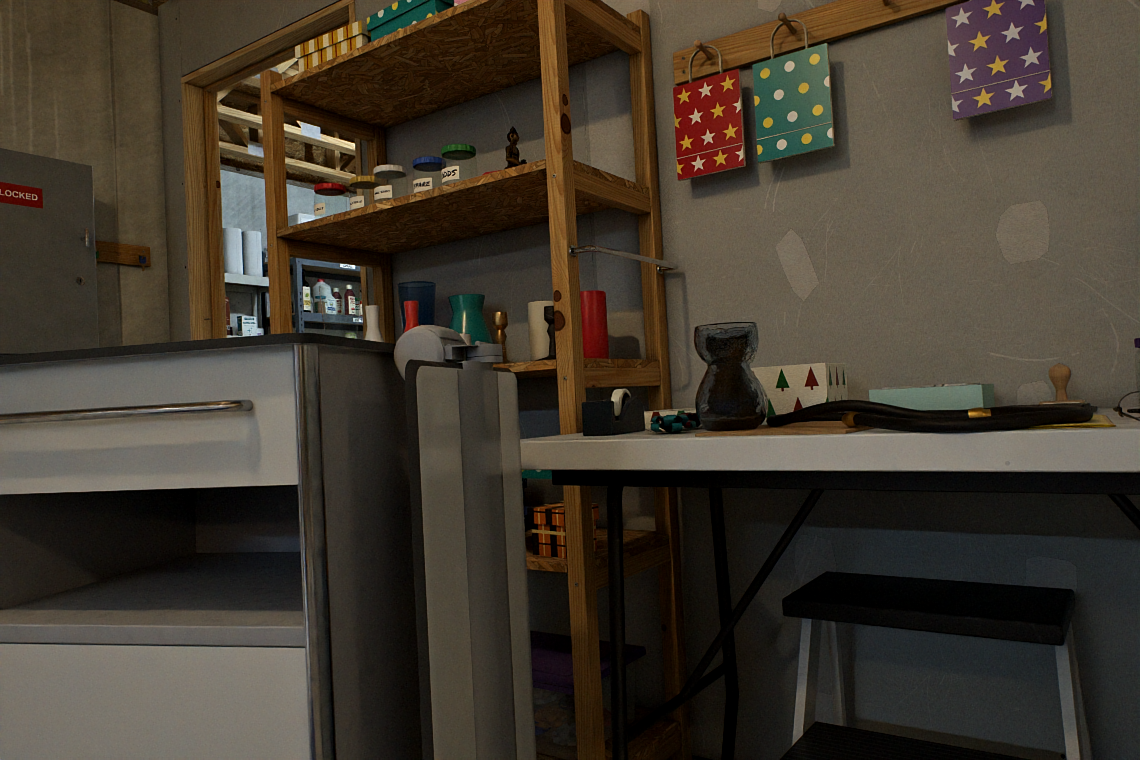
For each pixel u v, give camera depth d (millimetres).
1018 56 1395
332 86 2030
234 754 778
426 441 789
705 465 1112
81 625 818
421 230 2049
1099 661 1382
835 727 1388
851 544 1615
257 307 5094
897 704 1566
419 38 1793
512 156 1775
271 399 777
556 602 2020
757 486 1131
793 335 1680
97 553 1047
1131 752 1357
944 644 1519
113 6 2917
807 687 1390
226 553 1208
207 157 2984
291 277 5324
